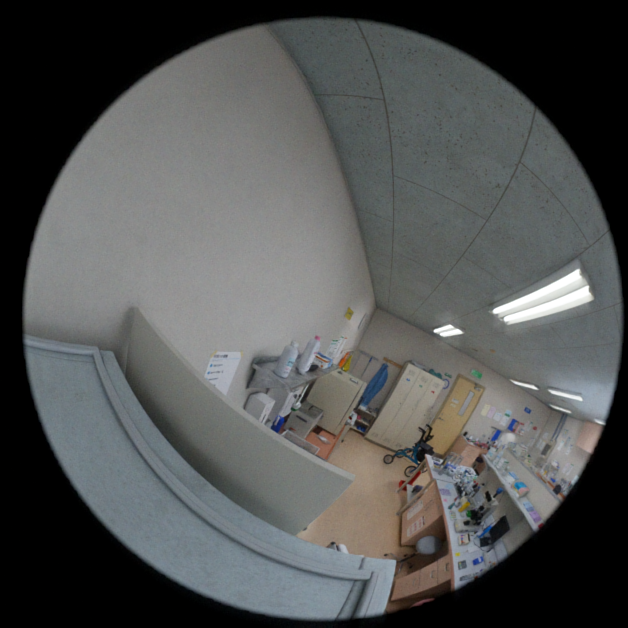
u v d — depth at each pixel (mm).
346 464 3060
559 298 592
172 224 397
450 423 4278
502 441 3695
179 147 272
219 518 133
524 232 544
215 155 381
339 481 237
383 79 270
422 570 416
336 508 1887
